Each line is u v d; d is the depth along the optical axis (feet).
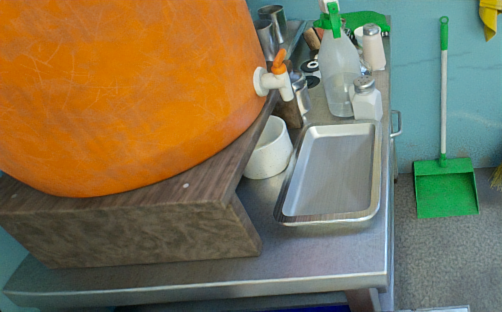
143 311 1.912
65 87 0.973
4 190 1.300
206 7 1.192
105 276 1.484
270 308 1.913
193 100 1.218
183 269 1.496
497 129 4.945
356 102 2.129
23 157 1.061
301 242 1.580
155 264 1.520
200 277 1.464
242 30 1.402
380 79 2.704
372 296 1.652
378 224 1.642
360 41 3.082
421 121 4.785
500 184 5.103
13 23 0.853
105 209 1.220
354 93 2.237
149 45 1.056
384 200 1.755
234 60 1.348
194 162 1.331
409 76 4.346
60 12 0.891
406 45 4.090
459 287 3.914
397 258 4.232
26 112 0.972
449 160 5.123
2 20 0.840
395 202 4.921
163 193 1.260
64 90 0.975
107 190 1.216
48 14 0.880
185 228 1.384
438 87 4.466
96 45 0.966
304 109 2.359
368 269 1.463
